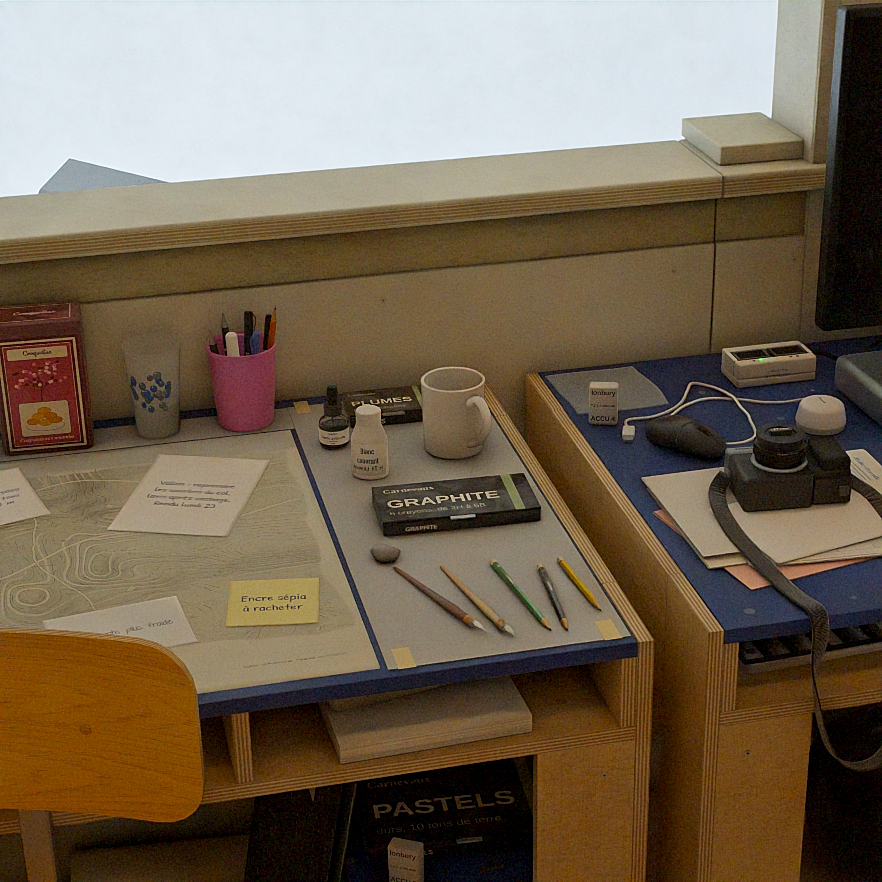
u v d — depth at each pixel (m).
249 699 1.845
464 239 2.492
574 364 2.602
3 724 1.689
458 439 2.316
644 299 2.585
